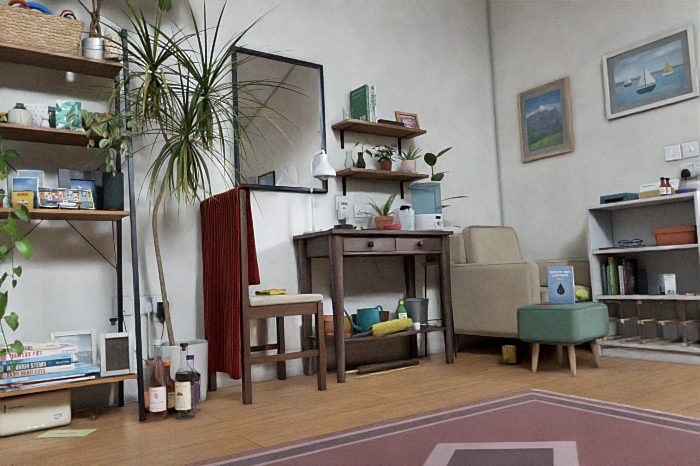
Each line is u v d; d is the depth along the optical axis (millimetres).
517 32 4265
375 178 3635
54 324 2516
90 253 2628
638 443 1701
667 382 2569
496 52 4428
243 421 2194
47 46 2376
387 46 3835
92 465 1737
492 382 2740
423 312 3431
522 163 4216
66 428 2211
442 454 1677
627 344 3255
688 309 3222
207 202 2821
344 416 2202
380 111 3747
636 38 3521
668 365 2990
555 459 1591
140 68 2841
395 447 1764
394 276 3690
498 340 4200
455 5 4280
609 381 2645
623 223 3537
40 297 2493
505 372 2990
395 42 3882
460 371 3078
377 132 3640
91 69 2560
